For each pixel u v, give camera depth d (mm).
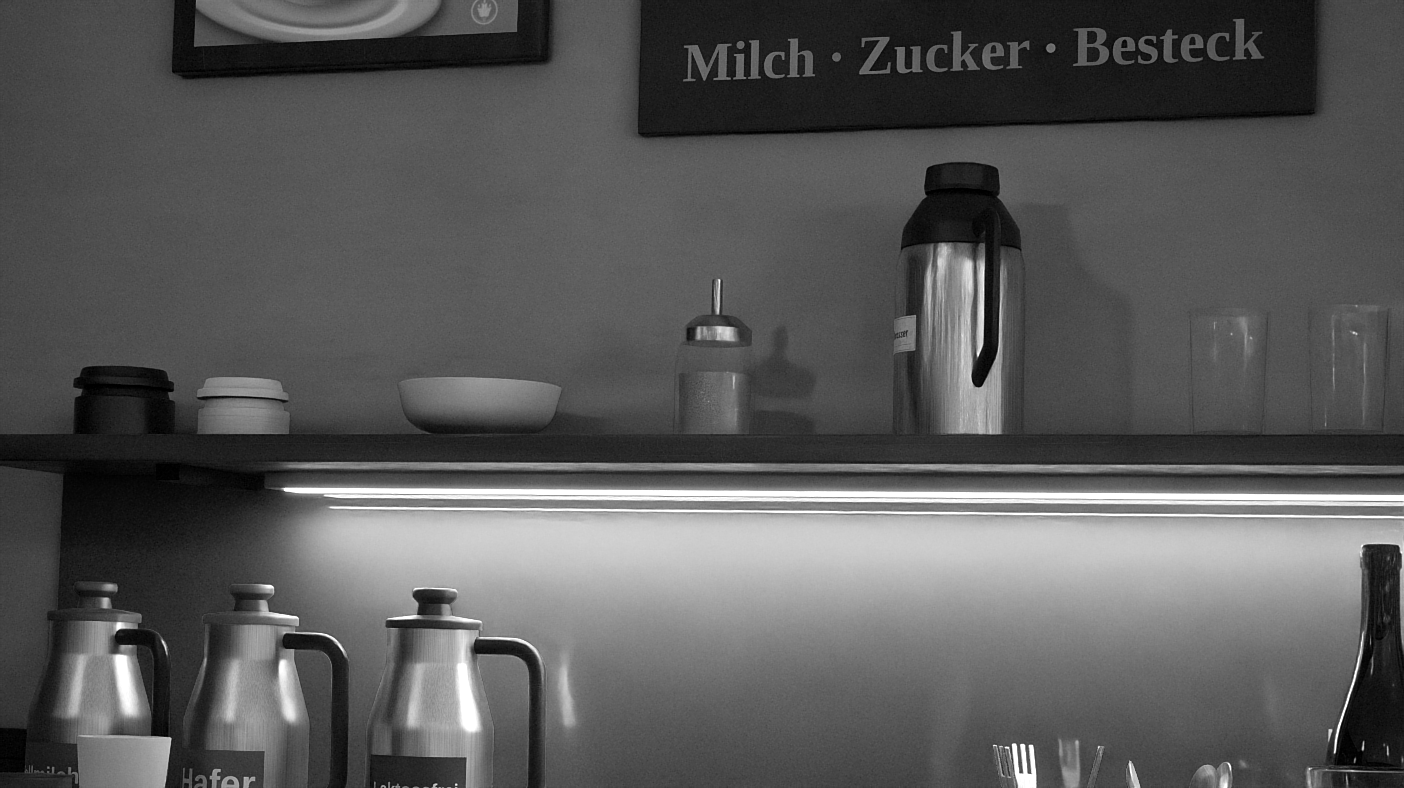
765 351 2672
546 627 2703
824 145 2673
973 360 2457
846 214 2660
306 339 2819
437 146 2794
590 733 2680
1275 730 2487
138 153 2895
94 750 2472
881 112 2645
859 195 2658
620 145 2736
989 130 2625
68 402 2894
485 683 2717
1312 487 2434
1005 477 2516
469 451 2539
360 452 2572
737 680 2640
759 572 2643
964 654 2577
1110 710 2532
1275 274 2533
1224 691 2503
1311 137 2535
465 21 2774
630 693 2671
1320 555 2489
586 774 2677
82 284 2902
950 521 2592
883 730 2594
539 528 2714
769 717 2628
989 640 2571
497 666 2714
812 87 2668
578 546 2700
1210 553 2518
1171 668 2519
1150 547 2535
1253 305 2537
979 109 2617
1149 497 2498
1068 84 2593
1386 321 2500
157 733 2619
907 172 2646
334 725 2569
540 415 2603
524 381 2579
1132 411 2562
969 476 2526
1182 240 2562
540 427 2621
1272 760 2485
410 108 2807
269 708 2571
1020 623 2564
